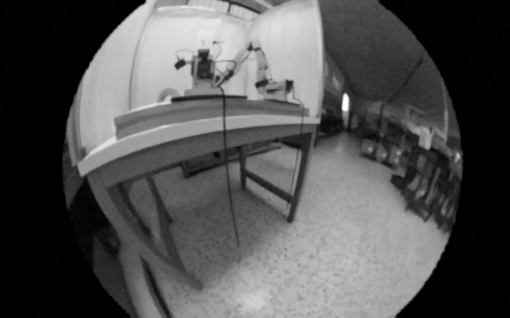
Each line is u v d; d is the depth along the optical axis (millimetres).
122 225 114
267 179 1426
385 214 798
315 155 2255
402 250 358
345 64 4053
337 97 5649
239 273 504
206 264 521
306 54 484
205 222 815
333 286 381
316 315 236
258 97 831
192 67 197
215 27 462
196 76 167
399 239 471
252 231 791
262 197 1137
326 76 3975
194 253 568
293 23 403
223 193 1152
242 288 421
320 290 380
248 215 927
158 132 145
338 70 4860
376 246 530
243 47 297
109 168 90
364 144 2357
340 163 1973
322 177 1507
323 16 1268
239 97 229
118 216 108
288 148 2537
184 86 578
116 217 103
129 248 280
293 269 532
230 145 270
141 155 138
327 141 3524
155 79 427
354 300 238
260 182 985
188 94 175
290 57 542
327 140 3665
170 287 303
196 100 181
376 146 2358
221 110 225
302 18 347
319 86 485
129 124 110
